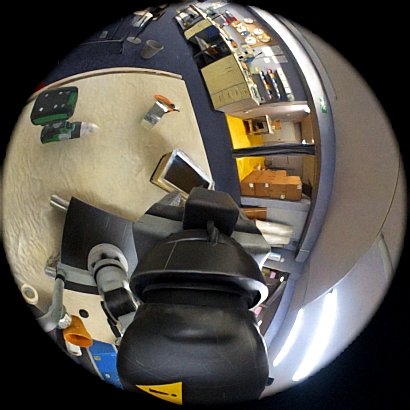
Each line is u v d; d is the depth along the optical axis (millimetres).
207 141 1894
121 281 186
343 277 431
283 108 1749
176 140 497
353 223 549
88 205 233
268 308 4745
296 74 716
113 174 314
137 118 331
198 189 67
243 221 80
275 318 1631
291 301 1831
